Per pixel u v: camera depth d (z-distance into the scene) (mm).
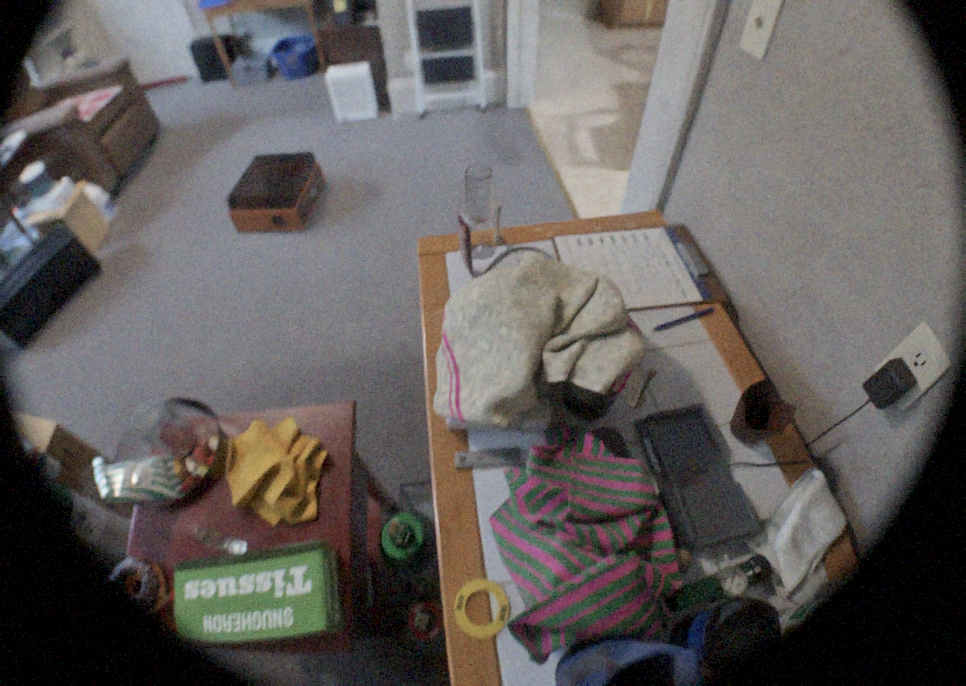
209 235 2151
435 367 760
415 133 2784
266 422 768
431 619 748
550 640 408
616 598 421
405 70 2791
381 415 1463
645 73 3355
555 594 424
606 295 676
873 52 471
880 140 489
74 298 1867
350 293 1852
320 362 1616
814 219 623
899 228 478
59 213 1868
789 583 474
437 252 963
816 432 649
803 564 492
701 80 851
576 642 443
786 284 701
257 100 3256
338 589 564
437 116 2936
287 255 2029
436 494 611
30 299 1632
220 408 1484
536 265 743
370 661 967
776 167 691
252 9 3010
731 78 768
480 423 622
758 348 790
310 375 1578
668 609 466
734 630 359
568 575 448
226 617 482
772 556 519
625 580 434
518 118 2880
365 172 2491
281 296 1851
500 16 2627
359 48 2794
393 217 2199
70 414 1444
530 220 2149
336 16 2675
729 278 862
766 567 487
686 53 863
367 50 2811
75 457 1119
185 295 1868
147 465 651
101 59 3426
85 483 1138
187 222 2234
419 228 2133
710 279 876
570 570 452
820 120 584
